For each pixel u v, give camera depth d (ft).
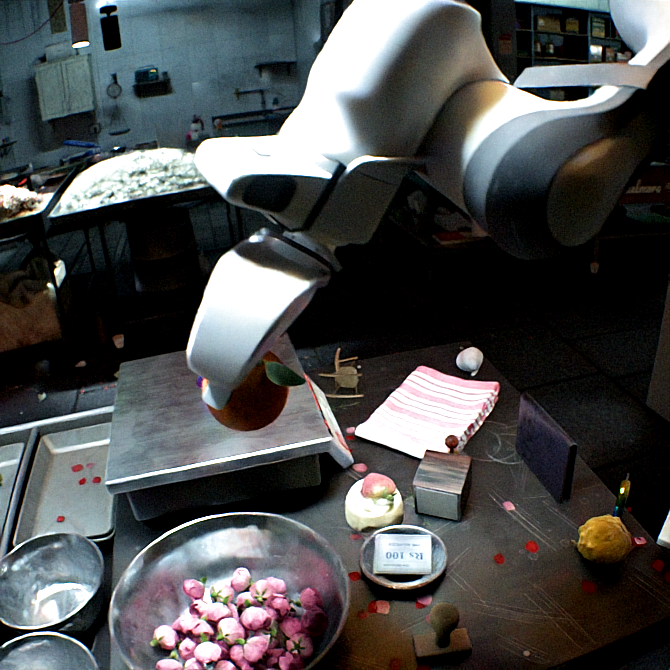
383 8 1.012
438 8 1.003
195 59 19.075
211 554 2.378
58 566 2.625
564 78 1.156
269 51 19.627
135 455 2.524
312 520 2.721
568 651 2.007
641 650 2.134
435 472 2.603
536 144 1.010
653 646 2.156
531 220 1.077
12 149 18.602
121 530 2.707
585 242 1.158
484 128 1.105
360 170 1.160
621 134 1.046
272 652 2.009
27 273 10.937
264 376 1.476
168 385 3.024
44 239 9.711
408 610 2.250
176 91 19.501
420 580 2.359
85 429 3.569
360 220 1.240
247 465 2.509
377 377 3.776
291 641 2.034
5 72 17.154
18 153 18.833
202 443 2.576
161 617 2.178
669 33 1.051
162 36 18.286
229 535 2.388
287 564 2.356
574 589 2.254
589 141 1.015
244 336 1.145
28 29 16.641
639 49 1.262
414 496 2.628
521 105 1.086
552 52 17.965
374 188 1.200
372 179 1.183
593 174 1.034
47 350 11.006
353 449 3.160
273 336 1.354
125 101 19.145
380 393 3.614
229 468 2.493
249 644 1.950
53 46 16.578
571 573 2.328
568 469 2.623
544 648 2.033
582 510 2.638
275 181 1.116
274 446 2.529
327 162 1.149
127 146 20.019
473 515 2.678
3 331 10.575
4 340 10.673
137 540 2.648
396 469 2.997
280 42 19.546
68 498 3.150
